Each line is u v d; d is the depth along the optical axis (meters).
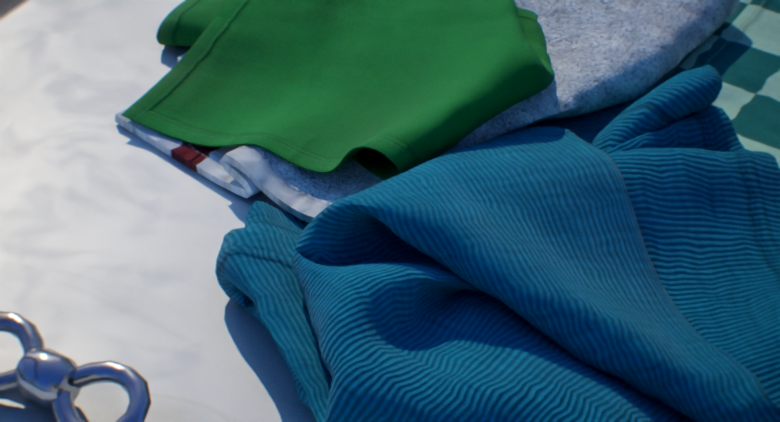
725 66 0.970
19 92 0.947
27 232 0.871
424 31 0.921
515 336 0.789
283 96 0.924
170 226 0.875
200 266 0.856
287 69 0.936
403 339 0.781
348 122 0.898
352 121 0.898
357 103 0.908
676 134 0.881
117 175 0.901
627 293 0.812
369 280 0.780
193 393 0.798
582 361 0.789
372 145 0.845
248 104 0.925
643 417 0.771
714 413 0.769
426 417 0.747
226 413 0.790
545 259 0.804
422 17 0.928
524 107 0.900
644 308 0.808
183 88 0.935
